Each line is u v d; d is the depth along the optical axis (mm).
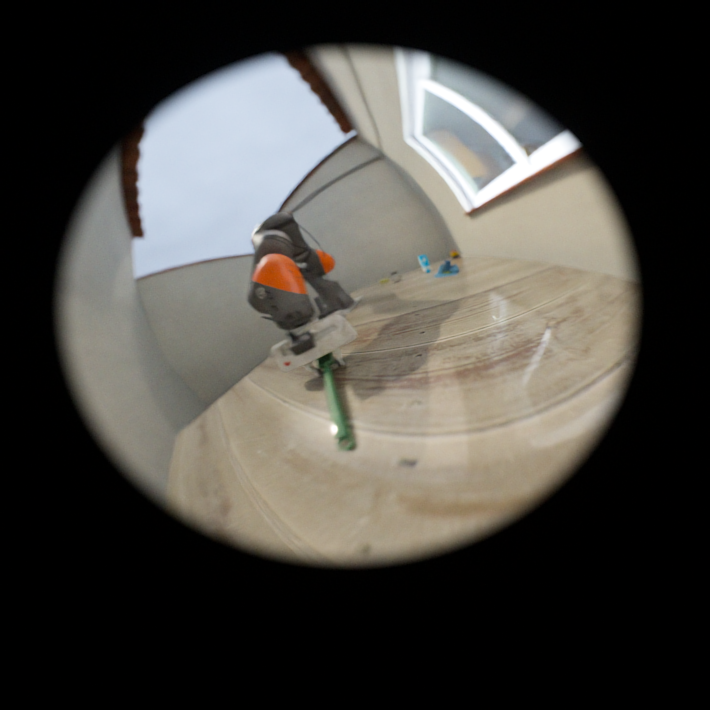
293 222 431
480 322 181
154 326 405
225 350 1105
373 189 1246
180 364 561
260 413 177
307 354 255
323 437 109
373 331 386
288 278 250
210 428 108
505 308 157
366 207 1420
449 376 131
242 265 1619
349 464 61
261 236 311
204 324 969
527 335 80
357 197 1377
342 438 97
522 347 77
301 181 1427
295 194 1591
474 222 537
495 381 76
